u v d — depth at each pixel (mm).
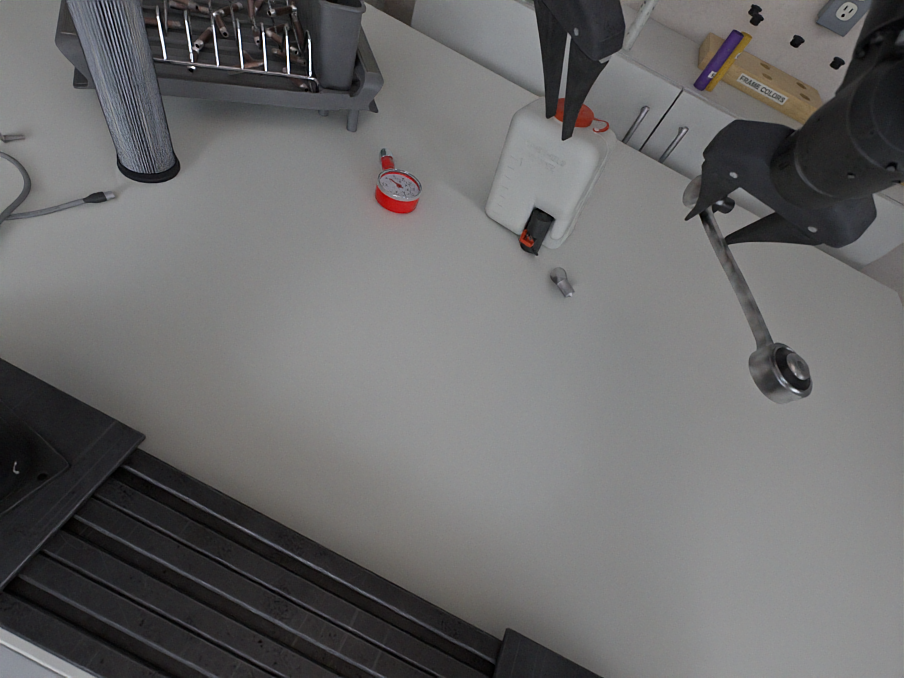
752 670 437
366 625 330
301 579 333
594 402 557
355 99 654
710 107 943
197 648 296
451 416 487
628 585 446
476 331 561
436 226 642
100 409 390
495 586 408
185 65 558
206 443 401
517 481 470
